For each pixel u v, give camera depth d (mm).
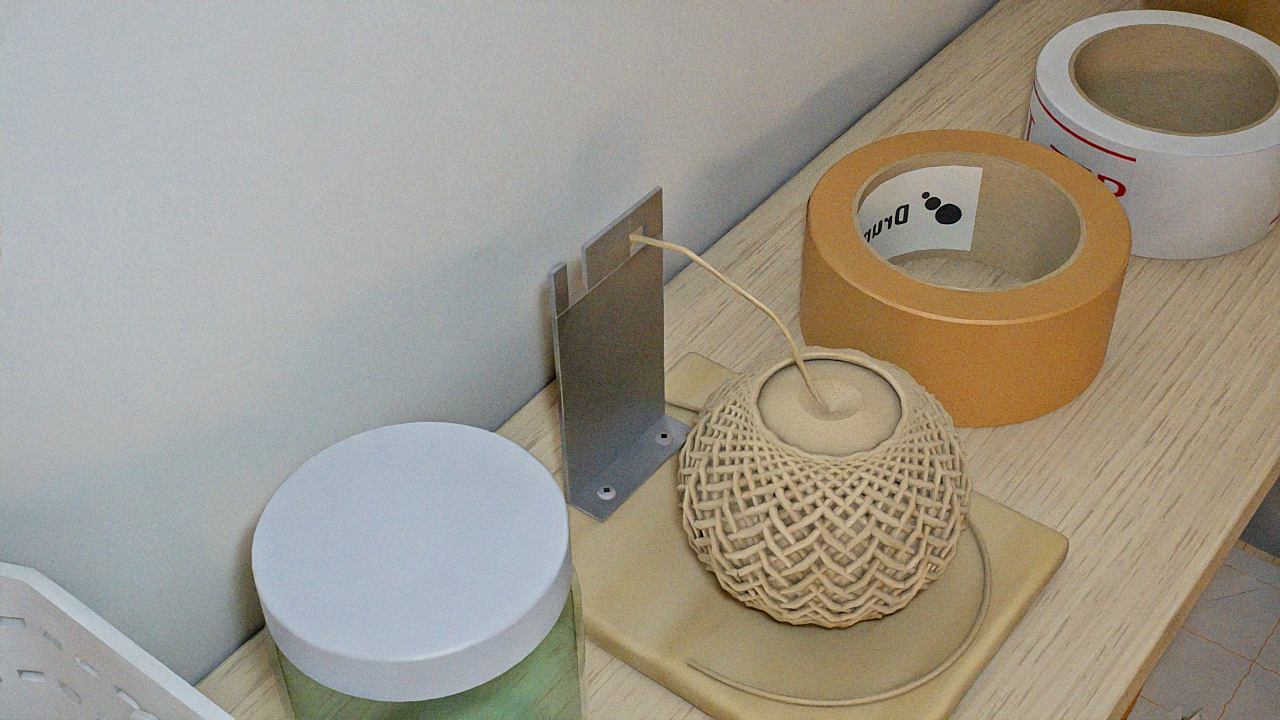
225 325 417
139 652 337
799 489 417
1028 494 514
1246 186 581
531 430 540
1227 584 1121
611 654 470
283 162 409
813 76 631
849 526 416
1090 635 471
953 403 529
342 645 337
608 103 520
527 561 354
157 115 370
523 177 499
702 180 593
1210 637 1088
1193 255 599
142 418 406
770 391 439
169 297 396
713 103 576
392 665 335
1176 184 578
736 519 427
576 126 511
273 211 414
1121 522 504
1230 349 563
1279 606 1106
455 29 443
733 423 433
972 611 464
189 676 466
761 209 630
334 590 349
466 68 454
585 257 446
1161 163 574
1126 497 512
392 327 476
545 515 364
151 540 428
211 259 403
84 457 395
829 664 451
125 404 399
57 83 343
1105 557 494
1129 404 544
